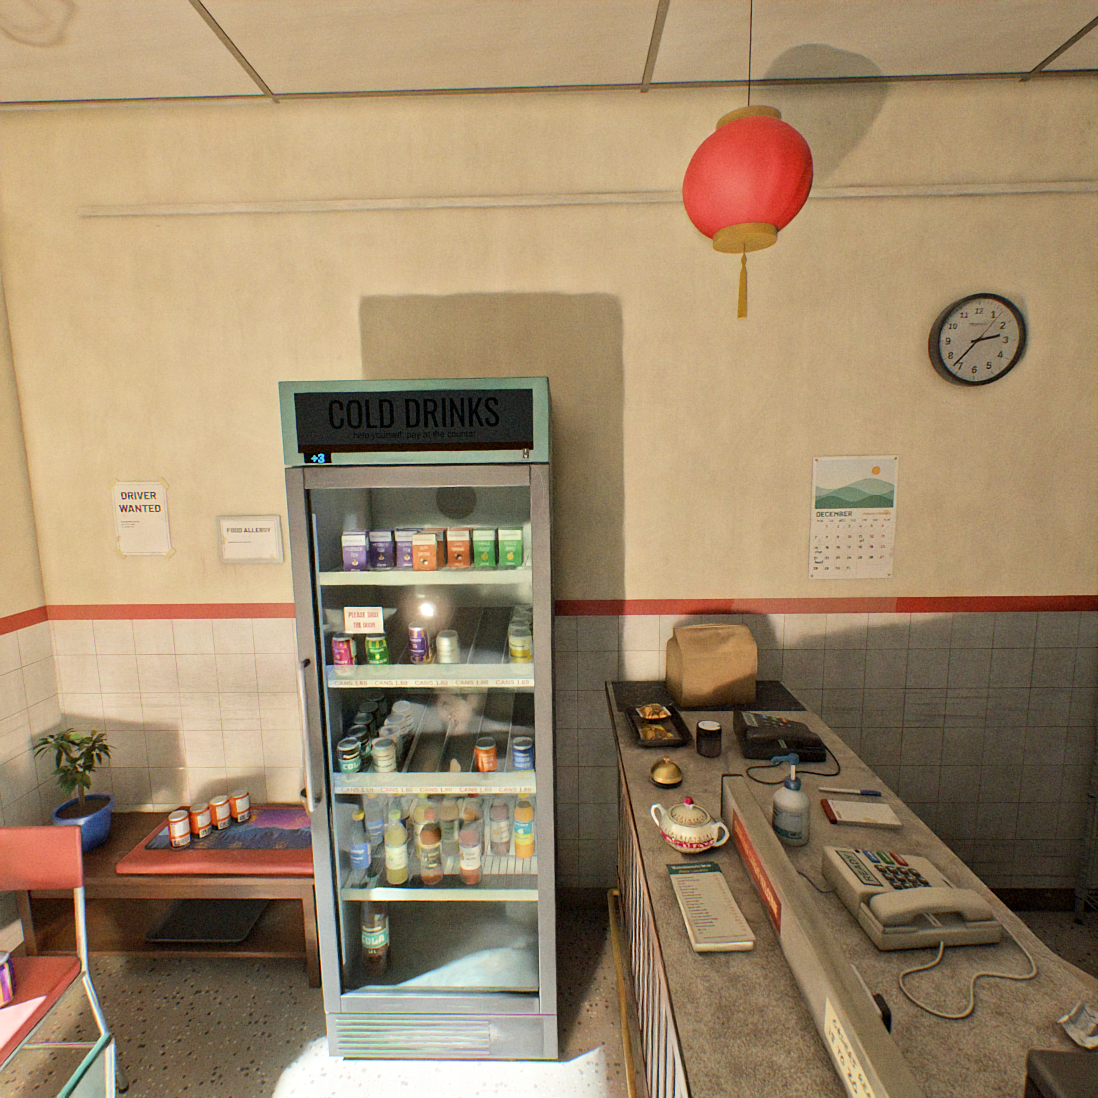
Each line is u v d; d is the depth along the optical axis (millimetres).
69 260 2181
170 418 2252
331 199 2132
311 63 1889
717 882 1209
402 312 2181
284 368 2217
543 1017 1829
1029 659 2309
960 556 2260
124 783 2462
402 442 1591
